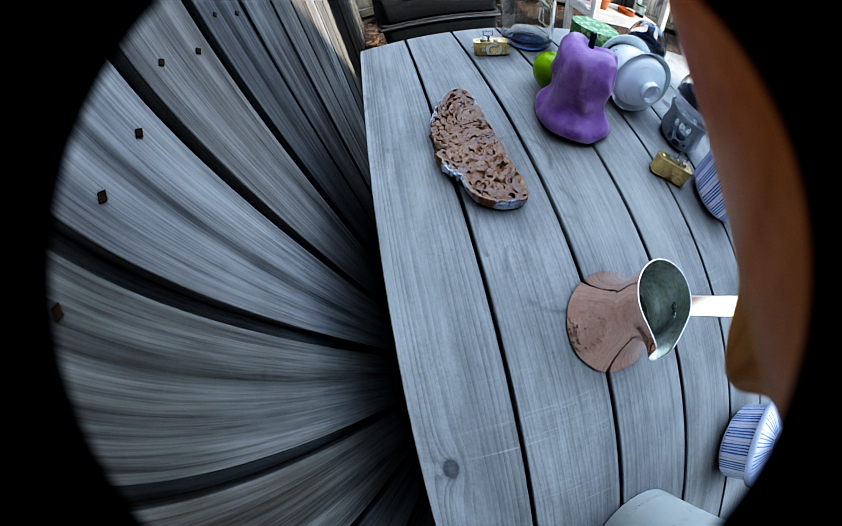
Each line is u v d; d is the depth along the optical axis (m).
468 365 0.220
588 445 0.182
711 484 0.121
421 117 0.314
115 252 0.074
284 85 0.302
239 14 0.166
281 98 0.293
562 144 0.278
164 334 0.102
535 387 0.207
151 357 0.088
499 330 0.228
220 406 0.130
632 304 0.144
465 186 0.253
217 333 0.149
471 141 0.274
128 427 0.055
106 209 0.066
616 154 0.267
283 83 0.299
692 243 0.220
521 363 0.215
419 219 0.268
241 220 0.201
